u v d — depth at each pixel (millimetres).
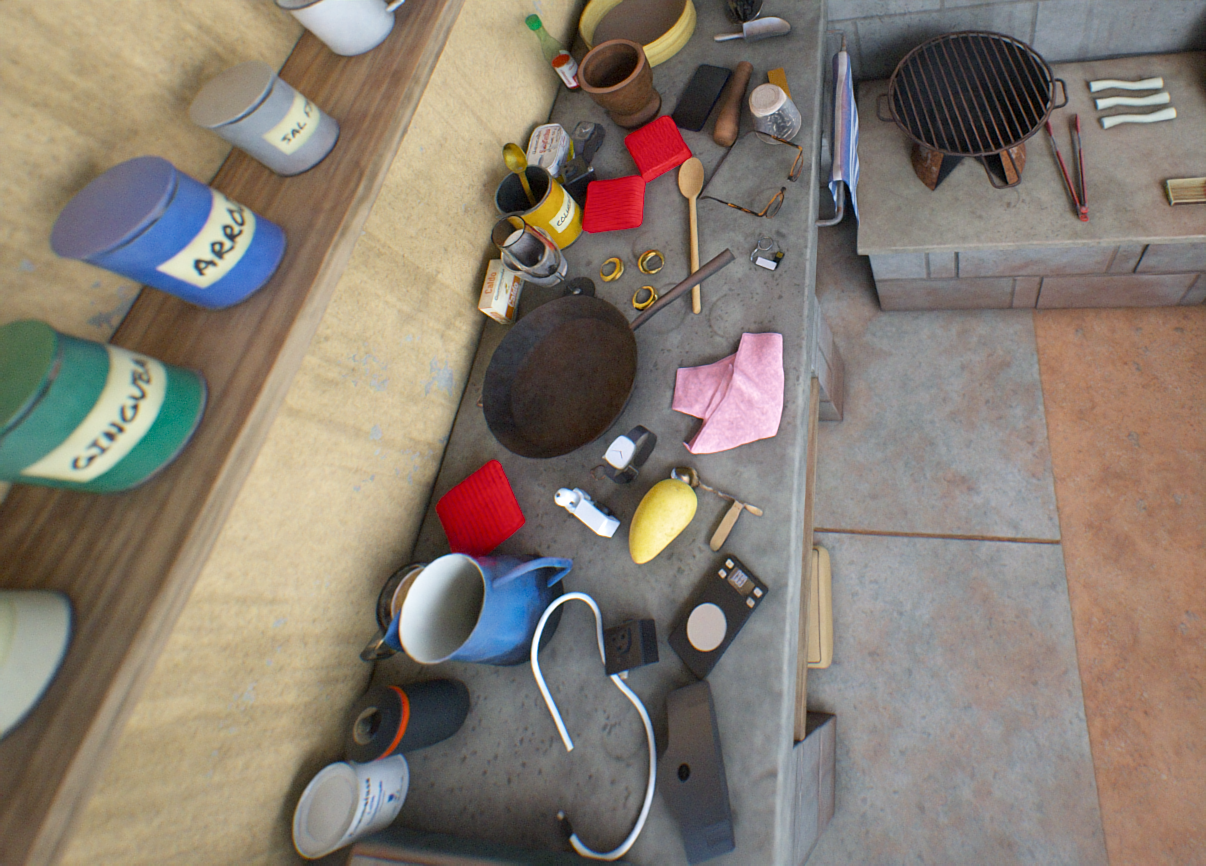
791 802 1003
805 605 1186
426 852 709
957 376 1721
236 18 756
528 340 1069
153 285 572
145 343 614
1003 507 1543
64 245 532
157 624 483
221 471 527
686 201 1170
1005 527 1521
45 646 467
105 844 616
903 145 1620
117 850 625
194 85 709
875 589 1512
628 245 1147
